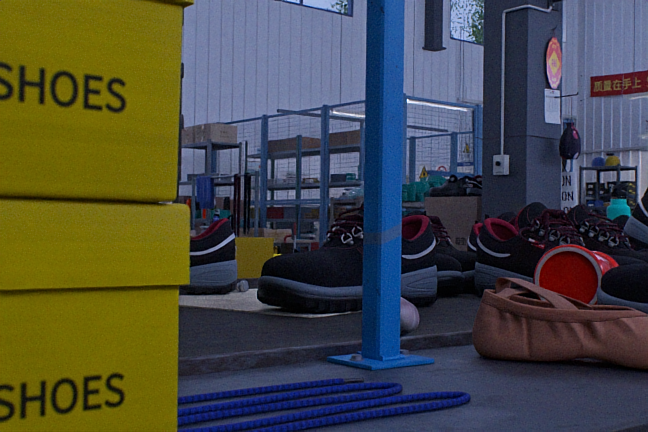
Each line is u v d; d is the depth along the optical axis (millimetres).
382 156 694
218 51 11917
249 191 8081
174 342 368
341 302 1092
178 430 441
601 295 960
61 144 329
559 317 698
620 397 571
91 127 337
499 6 5326
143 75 351
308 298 1057
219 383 599
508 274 1367
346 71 13380
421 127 12142
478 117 9689
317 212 10281
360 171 9384
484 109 5399
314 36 12985
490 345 723
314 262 1076
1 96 315
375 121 700
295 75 12754
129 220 352
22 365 326
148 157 353
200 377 622
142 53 351
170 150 359
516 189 5186
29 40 321
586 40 17014
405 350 719
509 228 1458
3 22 315
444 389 590
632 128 16175
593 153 16812
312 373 647
